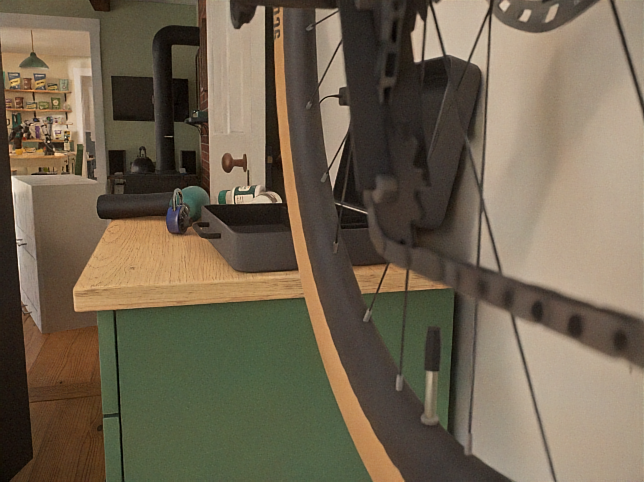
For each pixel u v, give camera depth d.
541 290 0.142
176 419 0.682
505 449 0.729
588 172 0.571
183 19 5.866
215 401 0.692
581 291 0.586
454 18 0.816
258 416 0.711
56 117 9.964
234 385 0.695
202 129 5.187
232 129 1.741
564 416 0.618
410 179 0.207
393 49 0.222
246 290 0.659
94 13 5.632
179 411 0.682
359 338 0.398
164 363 0.667
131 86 5.670
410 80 0.234
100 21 5.658
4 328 1.609
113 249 0.808
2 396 1.608
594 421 0.575
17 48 9.106
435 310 0.756
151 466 0.683
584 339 0.120
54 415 2.111
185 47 5.916
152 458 0.682
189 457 0.695
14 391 1.664
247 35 1.400
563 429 0.620
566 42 0.595
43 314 2.944
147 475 0.684
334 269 0.453
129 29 5.742
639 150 0.509
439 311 0.758
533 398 0.214
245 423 0.708
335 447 0.748
